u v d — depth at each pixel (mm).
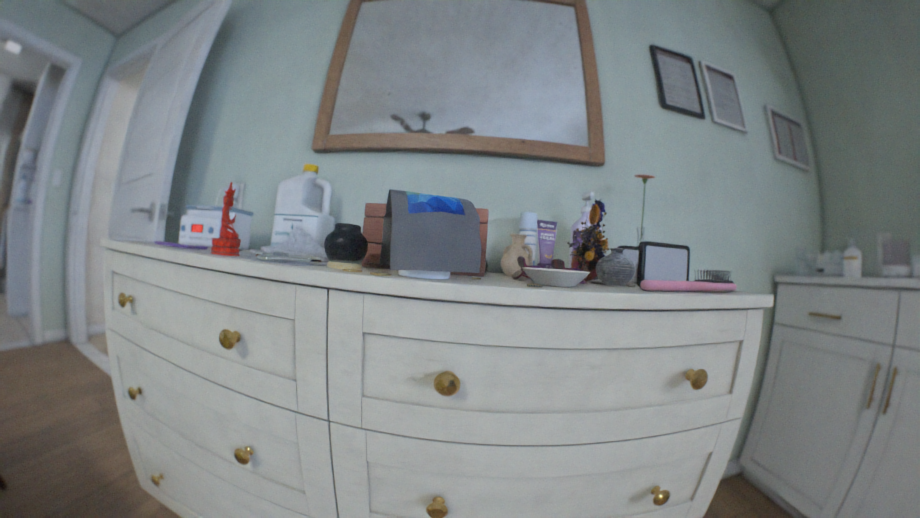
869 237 483
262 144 926
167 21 1059
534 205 853
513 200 857
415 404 387
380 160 890
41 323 795
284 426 393
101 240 438
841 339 420
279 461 398
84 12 725
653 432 355
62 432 415
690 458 351
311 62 932
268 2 979
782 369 654
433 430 379
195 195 941
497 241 854
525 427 371
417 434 380
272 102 934
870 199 471
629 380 371
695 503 333
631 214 831
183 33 849
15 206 785
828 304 497
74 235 1067
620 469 354
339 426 387
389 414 384
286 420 393
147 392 427
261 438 403
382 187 885
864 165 486
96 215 1322
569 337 374
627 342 368
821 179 742
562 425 367
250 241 909
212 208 662
